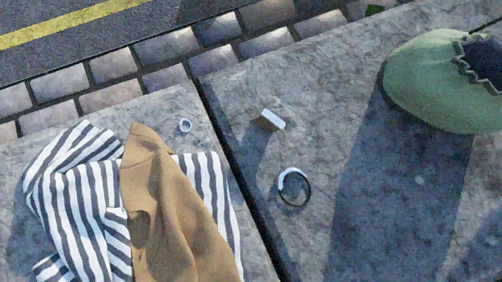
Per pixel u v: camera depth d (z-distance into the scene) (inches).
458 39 27.49
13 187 30.53
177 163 30.06
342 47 33.38
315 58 33.14
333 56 33.16
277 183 29.71
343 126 31.33
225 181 29.73
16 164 31.07
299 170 29.82
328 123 31.44
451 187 29.81
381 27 33.82
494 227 28.91
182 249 27.58
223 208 29.37
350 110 31.70
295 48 33.46
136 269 27.34
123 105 32.50
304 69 32.87
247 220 29.47
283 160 30.68
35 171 30.29
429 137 30.93
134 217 28.35
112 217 28.31
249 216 29.72
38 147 31.42
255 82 32.61
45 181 28.69
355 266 28.35
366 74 32.58
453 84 26.94
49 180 28.72
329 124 31.41
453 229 28.94
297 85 32.47
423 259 28.39
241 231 29.20
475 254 28.41
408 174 30.15
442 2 34.34
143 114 32.02
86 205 28.73
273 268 28.67
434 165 30.31
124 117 31.98
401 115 31.47
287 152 30.85
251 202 30.84
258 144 31.11
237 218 29.48
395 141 30.89
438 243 28.68
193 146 31.16
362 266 28.34
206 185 29.48
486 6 34.10
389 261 28.40
